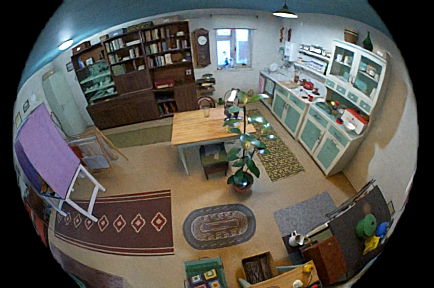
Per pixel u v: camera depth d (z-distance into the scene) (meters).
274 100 3.023
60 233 1.056
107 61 2.329
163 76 3.128
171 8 1.912
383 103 1.015
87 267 0.832
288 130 2.681
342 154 1.503
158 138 2.827
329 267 0.480
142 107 3.048
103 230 1.366
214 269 0.895
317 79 2.210
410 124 0.499
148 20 2.266
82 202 1.639
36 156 0.673
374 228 0.458
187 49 2.840
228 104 1.524
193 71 2.919
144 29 2.277
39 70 1.427
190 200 1.801
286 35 2.691
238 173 1.497
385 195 0.944
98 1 0.612
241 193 1.849
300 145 2.472
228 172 2.134
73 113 2.781
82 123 3.156
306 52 2.094
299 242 1.015
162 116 3.330
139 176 2.111
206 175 1.954
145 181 2.039
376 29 0.604
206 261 0.976
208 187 1.950
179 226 1.524
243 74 3.483
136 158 2.419
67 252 0.844
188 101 3.194
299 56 2.511
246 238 1.381
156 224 1.528
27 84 0.999
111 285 0.763
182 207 1.723
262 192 1.833
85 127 3.274
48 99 1.996
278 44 3.057
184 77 3.251
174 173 2.156
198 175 2.116
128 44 2.282
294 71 2.810
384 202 0.646
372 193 0.785
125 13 1.441
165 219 1.586
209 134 1.682
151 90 2.897
